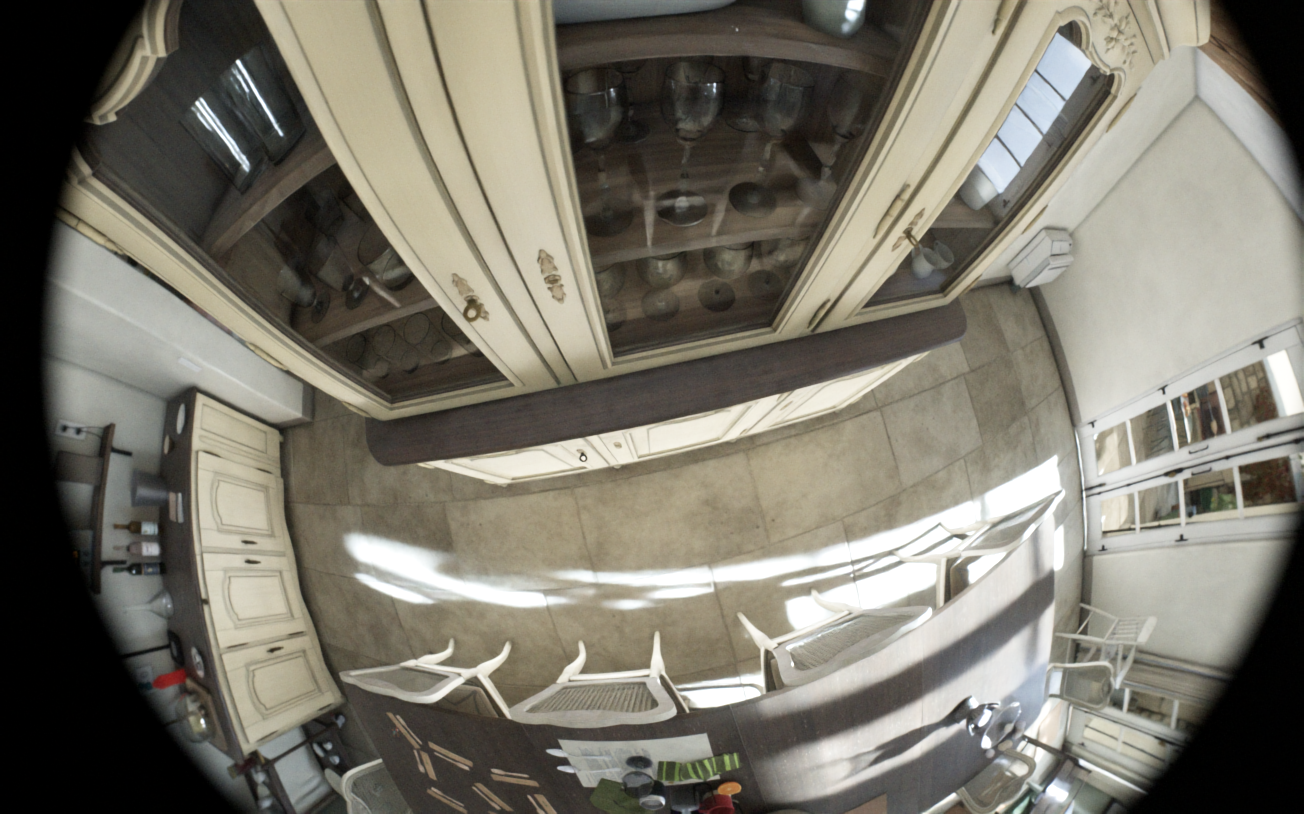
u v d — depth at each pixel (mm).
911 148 347
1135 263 1009
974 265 717
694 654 1360
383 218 263
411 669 729
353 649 1017
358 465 1514
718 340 766
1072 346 1845
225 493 683
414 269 340
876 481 1702
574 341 612
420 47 145
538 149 273
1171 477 644
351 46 104
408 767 369
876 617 881
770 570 1534
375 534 1389
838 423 1800
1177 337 687
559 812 418
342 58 107
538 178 302
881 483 1698
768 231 537
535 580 1445
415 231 299
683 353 761
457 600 1343
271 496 1108
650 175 558
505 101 218
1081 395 1755
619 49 239
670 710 603
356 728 675
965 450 1772
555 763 550
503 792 427
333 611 1094
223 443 780
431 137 224
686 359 810
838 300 726
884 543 1584
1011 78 214
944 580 1101
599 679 939
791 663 756
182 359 450
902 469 1726
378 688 437
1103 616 882
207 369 620
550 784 493
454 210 308
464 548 1456
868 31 303
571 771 537
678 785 544
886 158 362
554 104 236
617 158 570
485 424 765
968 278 777
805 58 272
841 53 264
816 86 530
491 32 158
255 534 821
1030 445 1792
